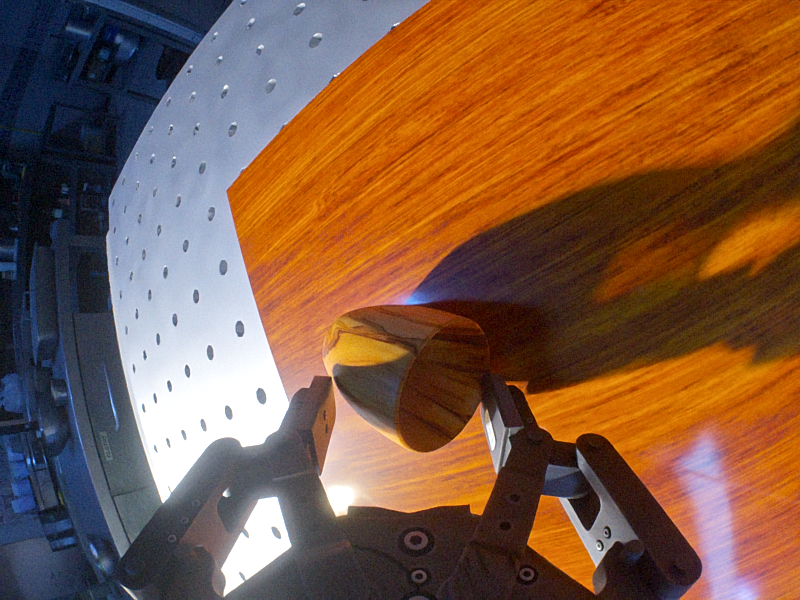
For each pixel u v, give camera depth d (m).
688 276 0.117
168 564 0.062
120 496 0.685
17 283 1.786
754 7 0.084
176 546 0.066
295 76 0.232
